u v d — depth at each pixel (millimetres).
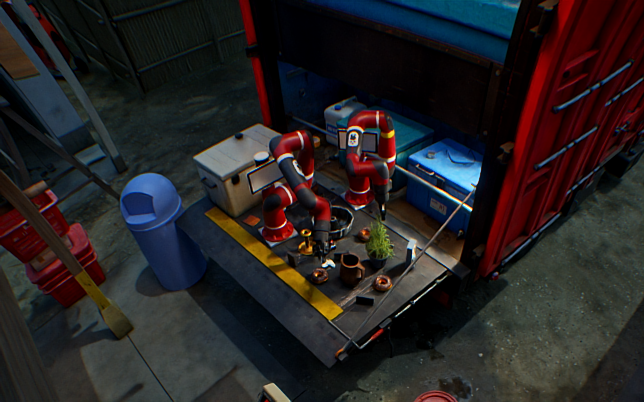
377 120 1994
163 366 3061
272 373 3002
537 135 1556
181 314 3278
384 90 1975
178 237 2960
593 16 1284
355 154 1943
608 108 2241
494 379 2930
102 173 4422
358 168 1916
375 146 2315
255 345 3114
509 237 2368
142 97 5347
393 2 1554
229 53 5854
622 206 3848
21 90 3927
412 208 2706
